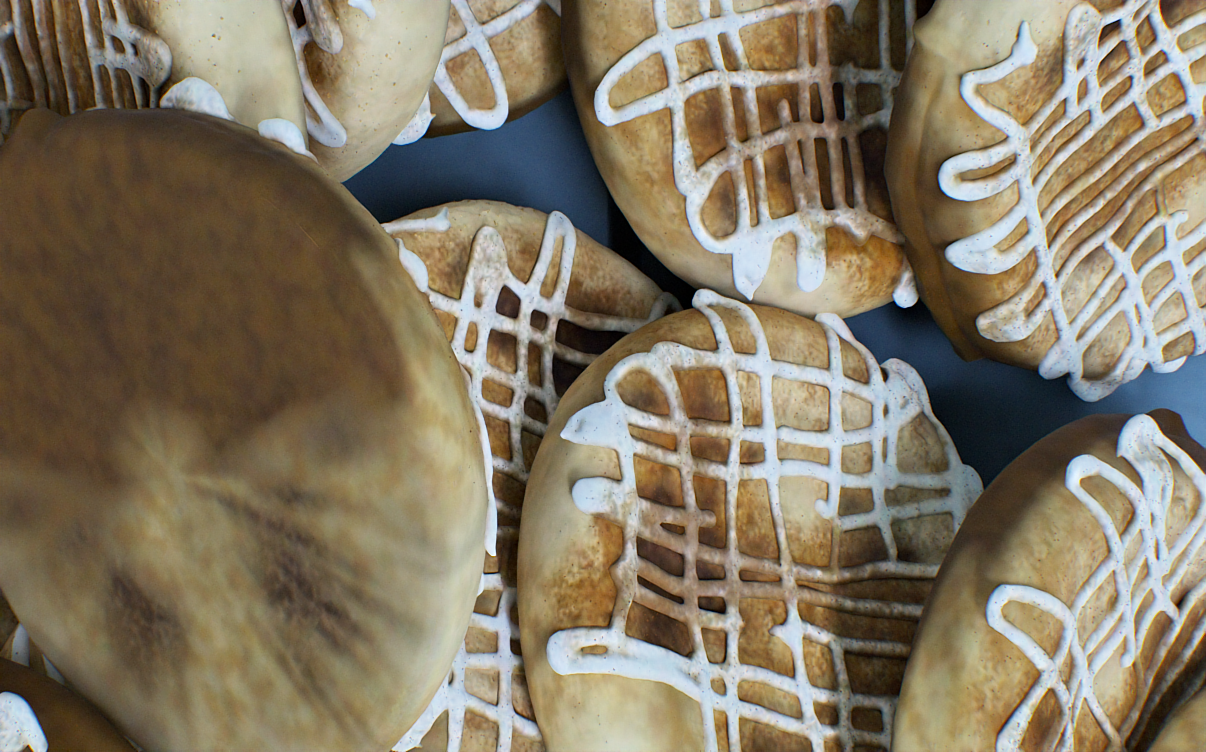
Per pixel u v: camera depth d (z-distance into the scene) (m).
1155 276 0.372
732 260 0.361
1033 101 0.340
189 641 0.330
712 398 0.354
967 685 0.328
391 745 0.319
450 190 0.395
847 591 0.360
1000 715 0.326
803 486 0.360
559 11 0.379
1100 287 0.366
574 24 0.364
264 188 0.300
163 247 0.310
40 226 0.320
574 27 0.364
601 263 0.374
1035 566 0.331
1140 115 0.355
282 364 0.306
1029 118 0.341
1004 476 0.343
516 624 0.353
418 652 0.309
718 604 0.351
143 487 0.326
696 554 0.349
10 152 0.319
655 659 0.338
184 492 0.322
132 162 0.308
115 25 0.336
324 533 0.311
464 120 0.386
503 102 0.382
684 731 0.337
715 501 0.353
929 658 0.332
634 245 0.395
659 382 0.349
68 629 0.342
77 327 0.323
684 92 0.357
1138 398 0.396
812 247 0.362
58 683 0.338
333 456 0.306
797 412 0.361
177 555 0.326
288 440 0.309
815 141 0.370
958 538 0.339
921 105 0.344
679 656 0.341
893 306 0.396
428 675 0.311
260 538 0.317
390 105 0.346
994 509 0.338
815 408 0.362
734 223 0.360
